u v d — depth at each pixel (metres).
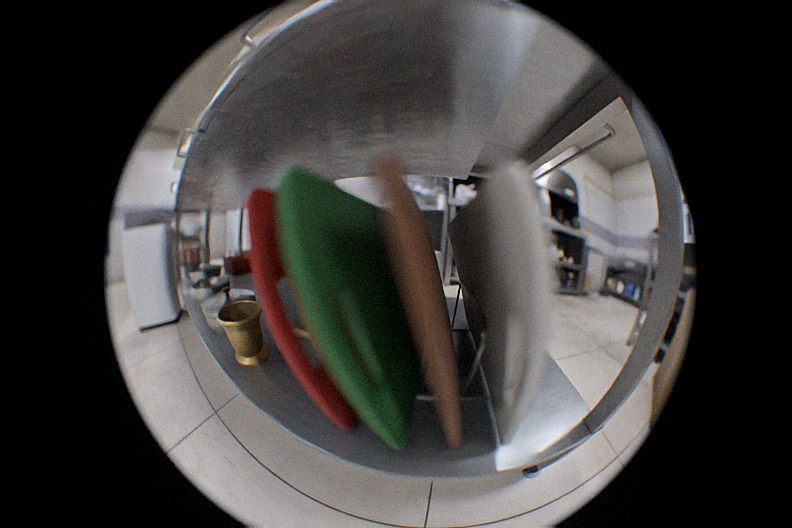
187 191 0.168
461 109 0.154
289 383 0.202
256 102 0.073
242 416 0.170
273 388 0.175
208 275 0.400
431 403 0.211
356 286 0.146
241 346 0.187
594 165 1.180
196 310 0.253
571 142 0.143
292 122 0.164
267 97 0.076
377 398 0.119
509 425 0.088
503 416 0.113
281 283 0.745
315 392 0.125
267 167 0.316
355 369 0.107
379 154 0.362
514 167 0.058
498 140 0.355
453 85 0.104
